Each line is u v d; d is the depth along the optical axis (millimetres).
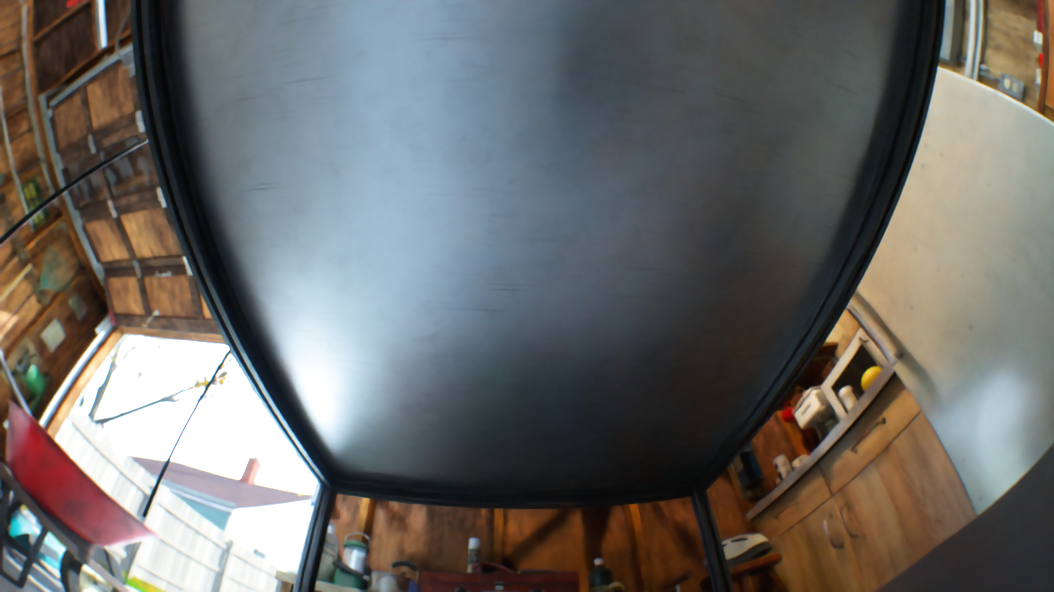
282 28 300
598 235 470
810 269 505
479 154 405
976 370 383
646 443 781
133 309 2185
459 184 426
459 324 555
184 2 250
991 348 348
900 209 610
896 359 595
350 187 422
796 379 614
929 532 472
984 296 374
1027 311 258
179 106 329
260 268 486
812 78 333
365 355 594
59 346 1799
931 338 522
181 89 317
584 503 889
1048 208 188
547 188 432
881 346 639
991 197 337
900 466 656
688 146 398
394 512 1556
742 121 376
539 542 1473
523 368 615
